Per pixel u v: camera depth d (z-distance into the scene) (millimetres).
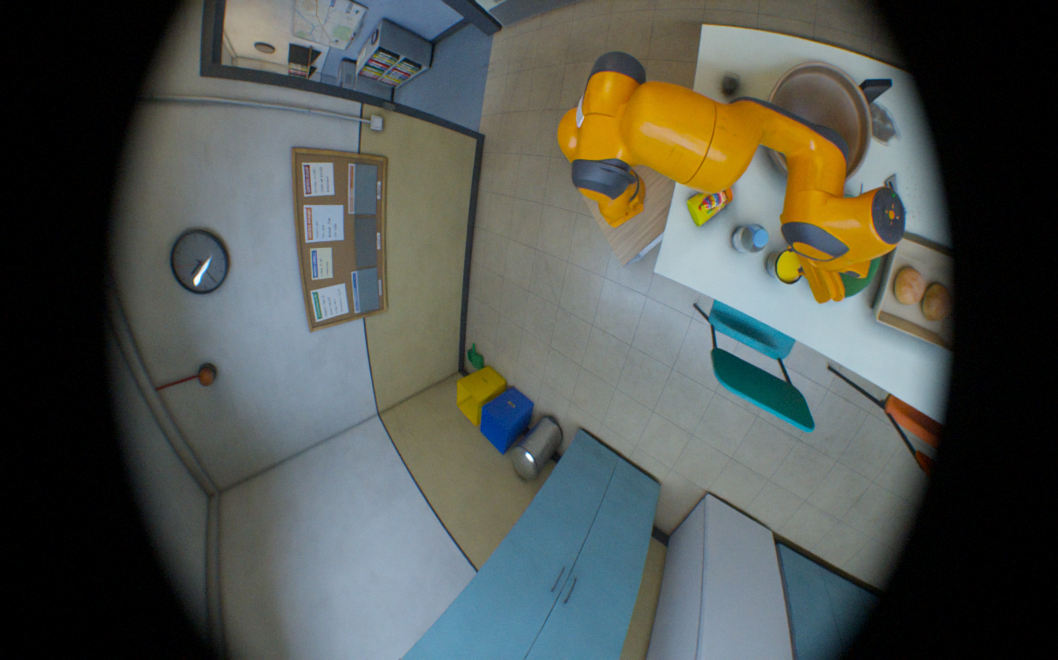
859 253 171
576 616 778
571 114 396
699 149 224
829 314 400
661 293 1370
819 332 424
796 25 563
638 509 1294
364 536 1142
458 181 2038
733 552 885
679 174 262
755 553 852
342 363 1596
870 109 234
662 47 1050
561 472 1488
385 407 2074
